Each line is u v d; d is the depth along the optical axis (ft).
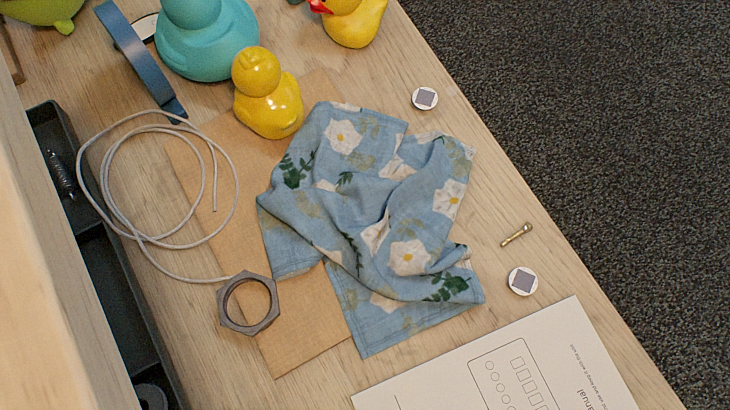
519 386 1.600
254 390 1.621
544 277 1.719
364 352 1.645
